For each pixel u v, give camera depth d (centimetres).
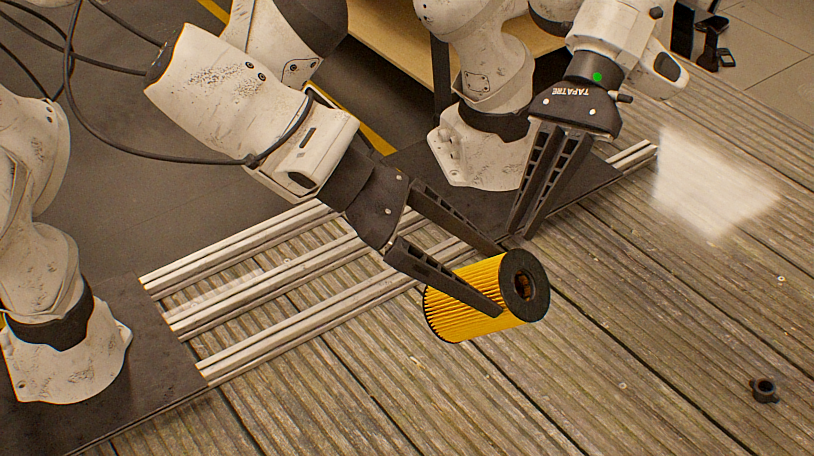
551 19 107.7
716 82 184.1
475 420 123.2
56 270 115.5
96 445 123.4
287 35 87.1
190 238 279.7
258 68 82.8
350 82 343.8
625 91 183.6
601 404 123.6
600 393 125.1
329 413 125.9
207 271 148.6
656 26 95.9
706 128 171.9
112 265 272.2
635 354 130.1
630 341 132.1
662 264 144.1
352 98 335.0
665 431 119.1
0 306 120.1
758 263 142.5
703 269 142.5
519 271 91.8
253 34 87.4
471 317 90.5
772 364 126.3
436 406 125.6
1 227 103.4
